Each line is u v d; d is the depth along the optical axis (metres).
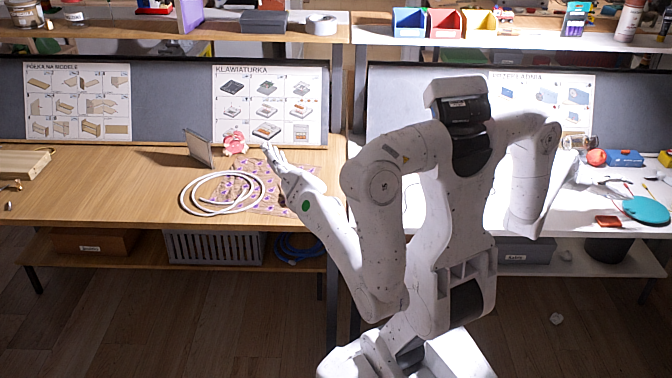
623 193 1.600
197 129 1.952
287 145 1.953
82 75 1.921
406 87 1.940
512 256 2.188
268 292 2.336
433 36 1.736
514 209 1.272
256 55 4.133
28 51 3.483
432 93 1.032
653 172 1.890
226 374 1.971
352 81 2.530
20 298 2.262
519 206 1.251
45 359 2.000
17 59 1.912
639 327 2.212
